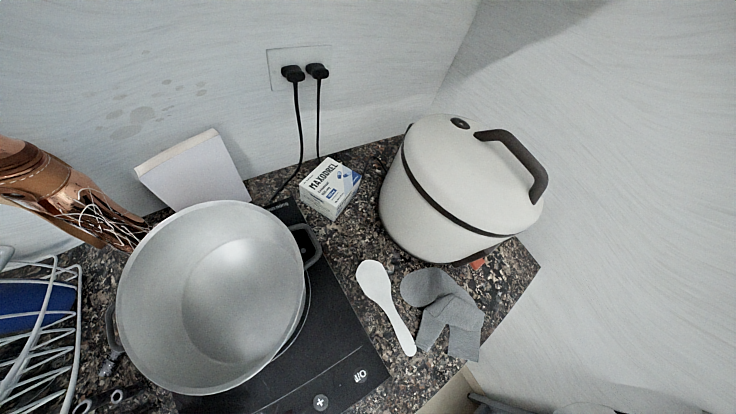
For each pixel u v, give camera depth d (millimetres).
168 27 176
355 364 251
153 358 149
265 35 248
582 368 403
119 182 286
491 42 377
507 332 646
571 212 371
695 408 276
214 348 231
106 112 200
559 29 255
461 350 331
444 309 350
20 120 155
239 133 357
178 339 210
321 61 316
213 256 293
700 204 204
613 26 206
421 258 374
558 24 252
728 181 190
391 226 372
